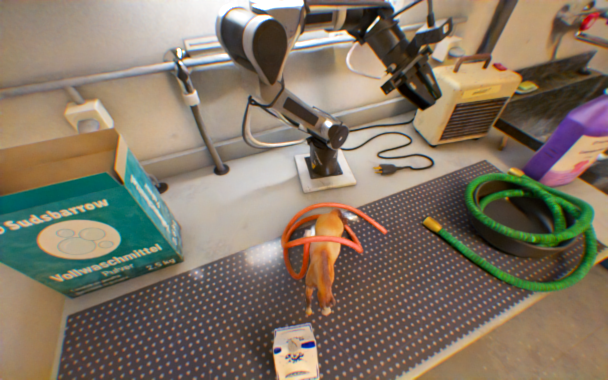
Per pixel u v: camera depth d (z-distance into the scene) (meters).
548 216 0.568
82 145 0.384
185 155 0.663
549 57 1.070
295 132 0.761
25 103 0.475
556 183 0.641
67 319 0.447
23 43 0.422
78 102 0.490
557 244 0.503
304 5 0.349
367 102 0.823
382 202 0.625
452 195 0.640
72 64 0.465
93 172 0.418
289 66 0.635
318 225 0.430
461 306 0.461
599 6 0.975
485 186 0.597
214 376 0.392
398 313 0.453
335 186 0.656
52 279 0.422
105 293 0.480
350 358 0.407
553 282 0.473
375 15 0.449
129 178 0.376
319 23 0.396
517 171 0.667
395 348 0.417
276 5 0.335
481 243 0.548
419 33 0.418
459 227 0.576
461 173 0.694
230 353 0.412
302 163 0.709
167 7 0.465
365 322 0.443
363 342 0.423
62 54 0.451
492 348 1.201
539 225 0.569
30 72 0.450
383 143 0.788
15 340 0.579
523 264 0.515
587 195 0.644
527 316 1.295
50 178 0.399
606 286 1.398
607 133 0.527
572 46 1.084
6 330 0.567
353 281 0.492
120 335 0.430
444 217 0.594
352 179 0.667
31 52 0.433
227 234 0.567
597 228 0.577
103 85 0.506
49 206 0.333
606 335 1.237
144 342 0.423
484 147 0.774
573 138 0.555
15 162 0.366
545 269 0.508
